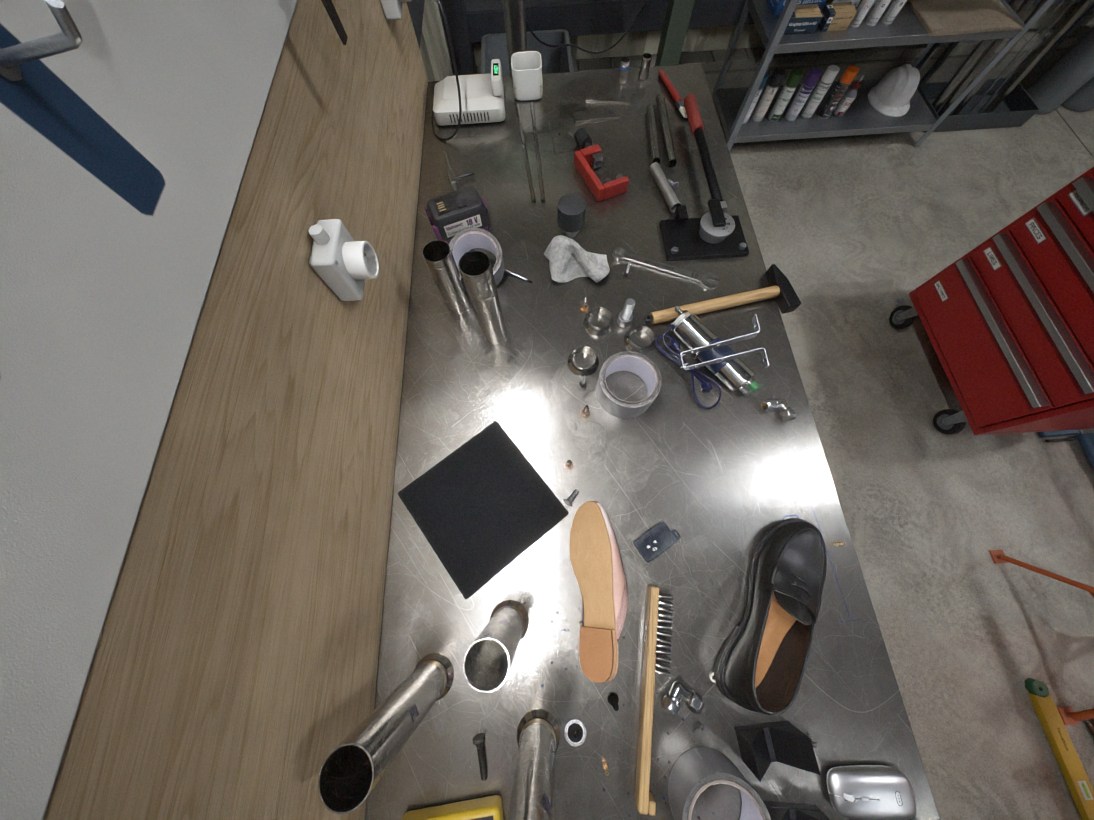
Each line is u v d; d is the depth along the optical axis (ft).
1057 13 6.610
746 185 6.740
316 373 1.448
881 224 6.350
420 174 2.934
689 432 2.159
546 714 1.706
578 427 2.188
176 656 0.859
